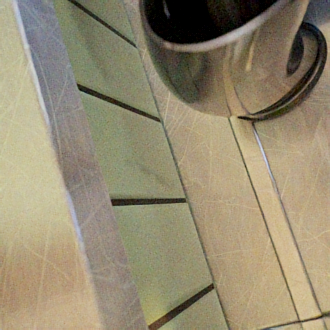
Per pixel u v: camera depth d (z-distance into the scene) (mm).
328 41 267
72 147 216
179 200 501
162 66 160
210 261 283
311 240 263
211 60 148
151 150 472
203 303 455
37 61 215
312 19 271
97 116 383
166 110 300
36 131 205
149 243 388
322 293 259
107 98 419
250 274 274
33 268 201
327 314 260
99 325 189
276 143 274
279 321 267
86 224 203
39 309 199
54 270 198
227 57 148
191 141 292
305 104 269
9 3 216
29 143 206
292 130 271
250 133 276
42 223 201
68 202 198
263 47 152
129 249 351
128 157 412
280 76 203
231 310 277
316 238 262
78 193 206
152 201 430
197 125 292
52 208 200
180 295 408
